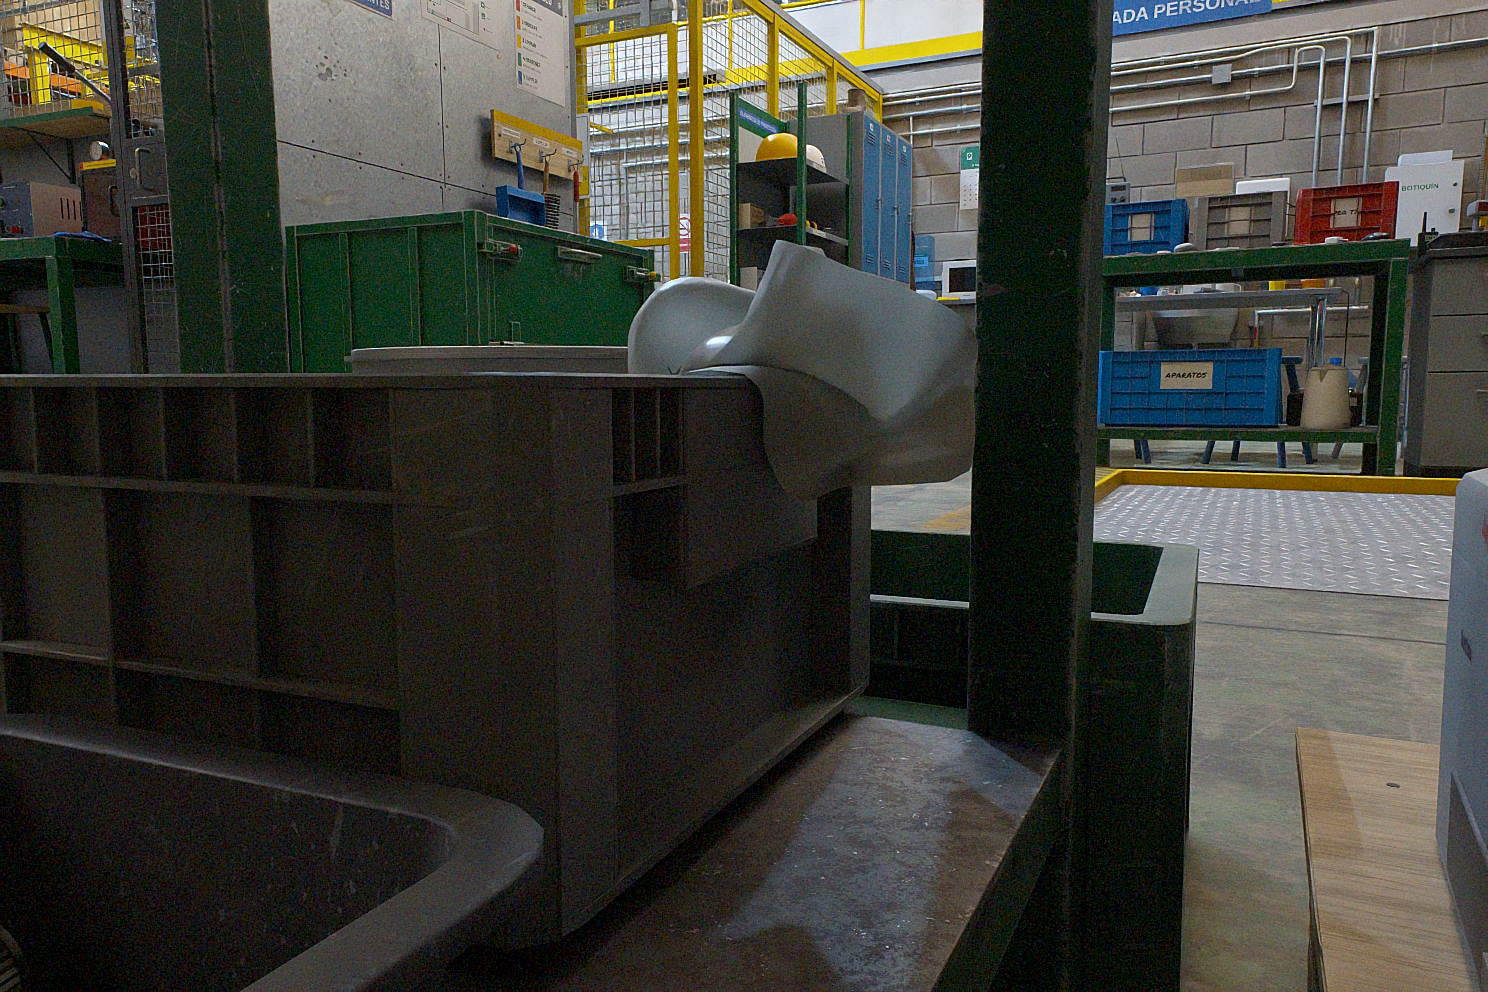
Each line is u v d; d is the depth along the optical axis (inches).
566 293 119.99
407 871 9.50
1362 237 146.96
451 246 107.26
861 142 225.26
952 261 281.41
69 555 14.75
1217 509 99.22
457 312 107.74
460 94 142.69
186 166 28.07
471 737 11.45
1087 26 18.21
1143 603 31.71
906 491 134.59
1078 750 20.08
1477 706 14.30
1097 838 21.92
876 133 232.23
